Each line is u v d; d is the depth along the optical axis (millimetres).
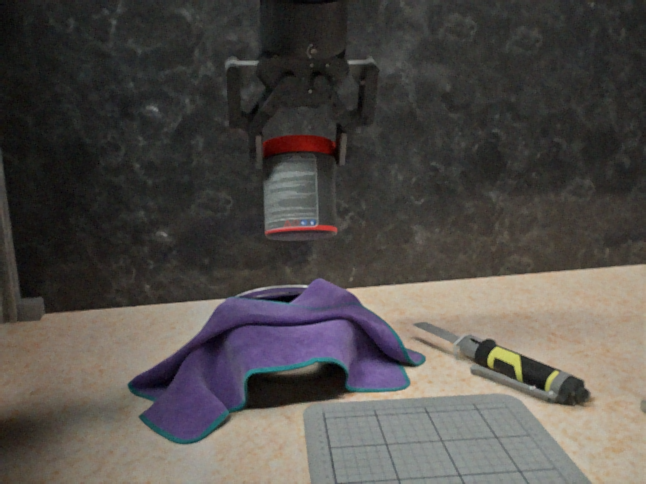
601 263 1059
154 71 824
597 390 614
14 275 832
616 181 1028
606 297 904
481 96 939
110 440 533
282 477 477
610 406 581
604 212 1037
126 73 816
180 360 612
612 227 1047
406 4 880
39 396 616
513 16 921
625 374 649
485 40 920
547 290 941
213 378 608
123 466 494
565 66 959
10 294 818
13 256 828
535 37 937
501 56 931
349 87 889
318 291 732
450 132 940
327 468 483
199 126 853
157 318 839
